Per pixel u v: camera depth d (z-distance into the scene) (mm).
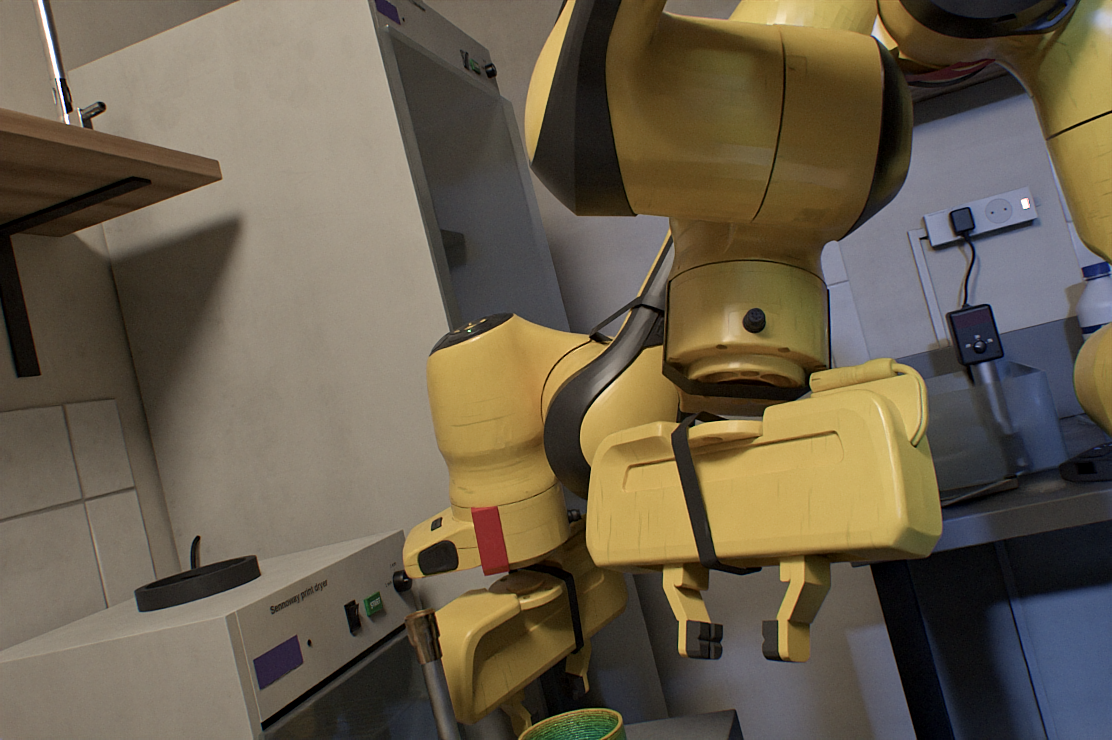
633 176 453
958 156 1706
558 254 1916
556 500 753
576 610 790
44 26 851
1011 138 1681
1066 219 1654
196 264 1031
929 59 710
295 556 893
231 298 1020
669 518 522
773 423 487
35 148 748
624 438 553
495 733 945
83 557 923
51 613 873
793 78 440
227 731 640
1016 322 1684
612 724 711
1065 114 679
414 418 963
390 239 967
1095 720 1660
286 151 998
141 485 1026
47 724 682
